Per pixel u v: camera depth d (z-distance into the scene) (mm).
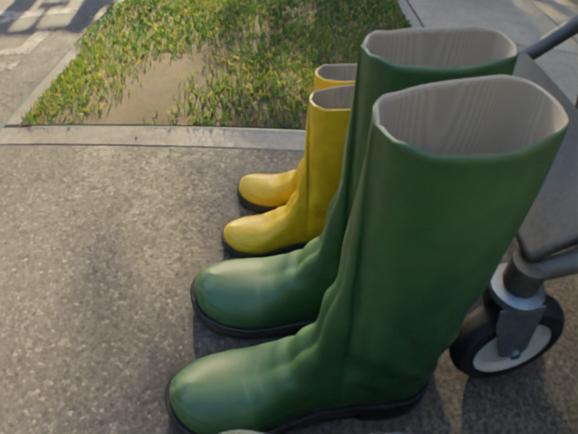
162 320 600
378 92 352
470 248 290
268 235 655
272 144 878
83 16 1483
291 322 569
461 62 384
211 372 486
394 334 373
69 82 1104
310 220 640
